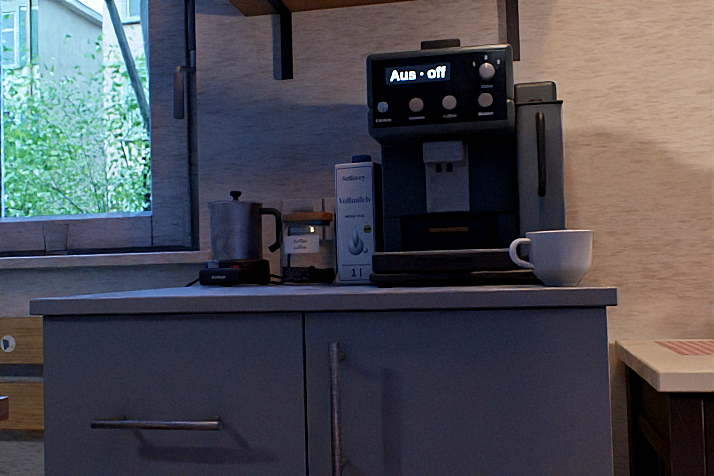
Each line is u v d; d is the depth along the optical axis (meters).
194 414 0.936
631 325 1.397
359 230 1.204
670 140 1.393
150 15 1.719
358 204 1.206
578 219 1.421
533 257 0.889
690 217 1.383
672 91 1.395
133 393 0.953
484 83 1.016
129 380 0.954
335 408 0.856
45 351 0.979
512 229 1.117
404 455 0.883
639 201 1.401
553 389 0.852
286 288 1.128
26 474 1.632
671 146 1.393
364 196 1.203
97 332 0.965
